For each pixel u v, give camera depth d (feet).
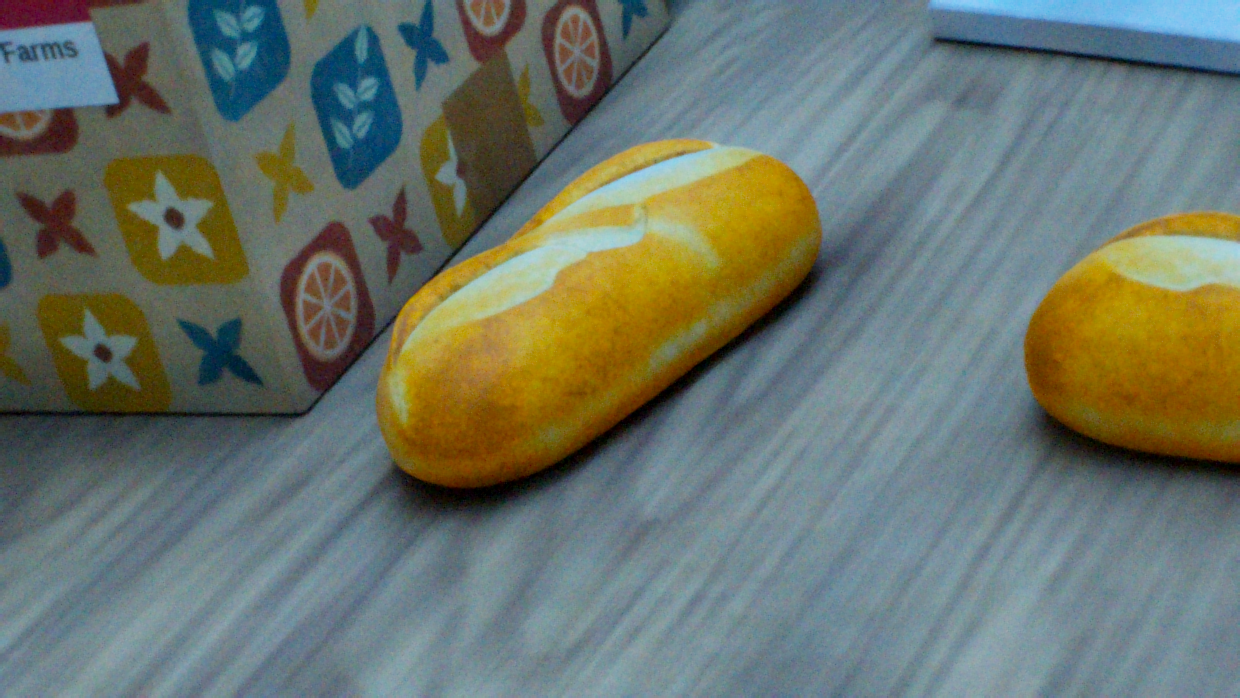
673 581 2.512
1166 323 2.411
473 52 3.278
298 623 2.609
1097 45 3.270
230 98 2.861
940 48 3.430
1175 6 3.235
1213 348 2.382
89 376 3.083
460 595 2.582
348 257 3.051
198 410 3.039
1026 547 2.415
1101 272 2.485
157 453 2.992
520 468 2.697
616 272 2.766
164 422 3.054
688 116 3.436
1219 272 2.407
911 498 2.533
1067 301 2.491
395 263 3.132
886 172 3.153
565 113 3.467
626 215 2.822
